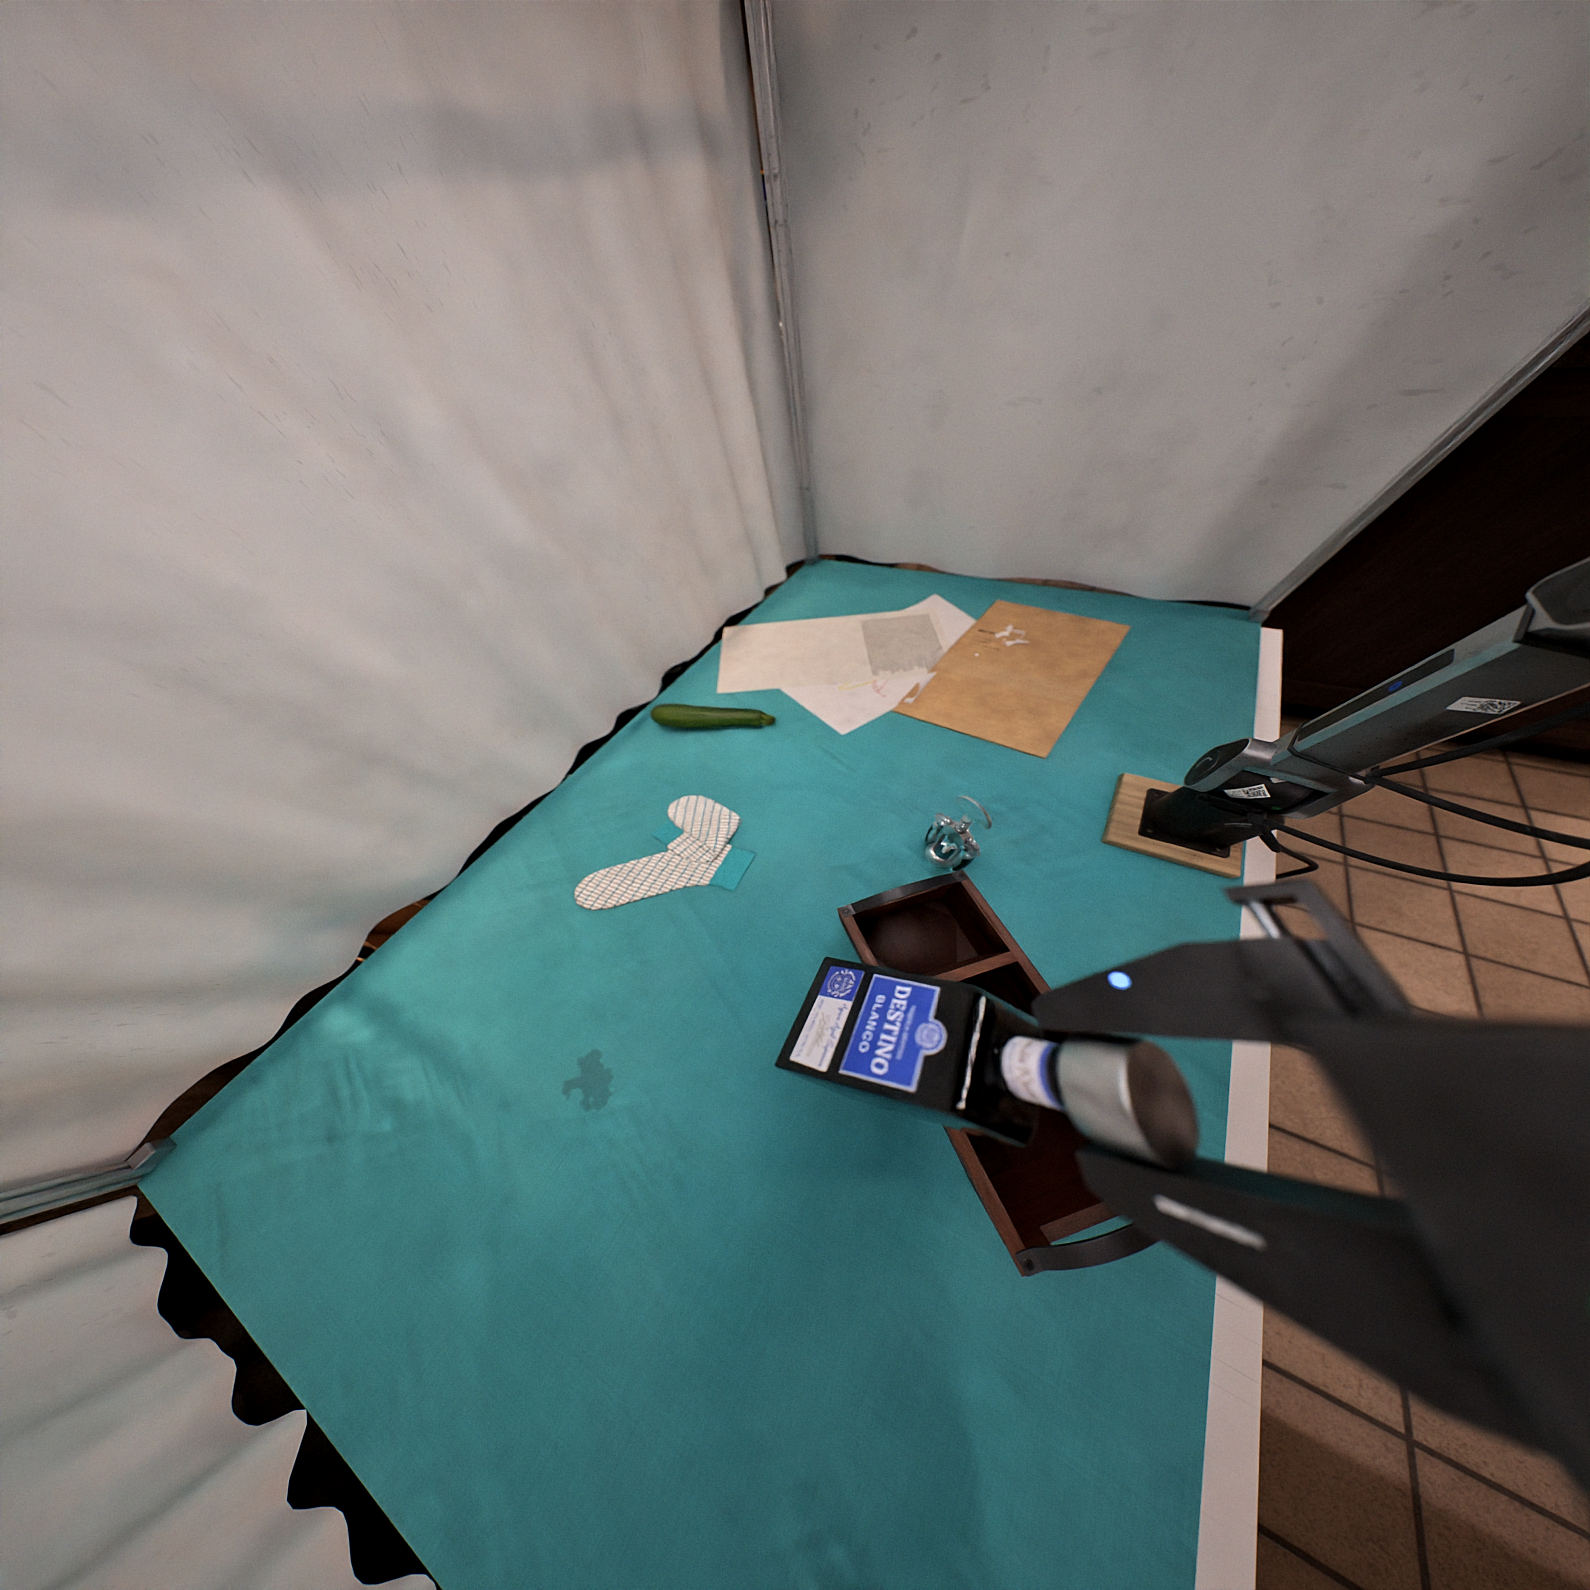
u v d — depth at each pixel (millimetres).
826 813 598
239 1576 266
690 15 424
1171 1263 329
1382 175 405
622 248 454
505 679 559
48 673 288
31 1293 333
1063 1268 255
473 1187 395
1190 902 483
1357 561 995
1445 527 893
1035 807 573
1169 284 509
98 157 238
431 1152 414
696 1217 369
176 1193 414
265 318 302
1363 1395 666
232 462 315
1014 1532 270
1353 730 317
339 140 295
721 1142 397
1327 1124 849
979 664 741
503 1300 351
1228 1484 274
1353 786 359
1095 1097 135
